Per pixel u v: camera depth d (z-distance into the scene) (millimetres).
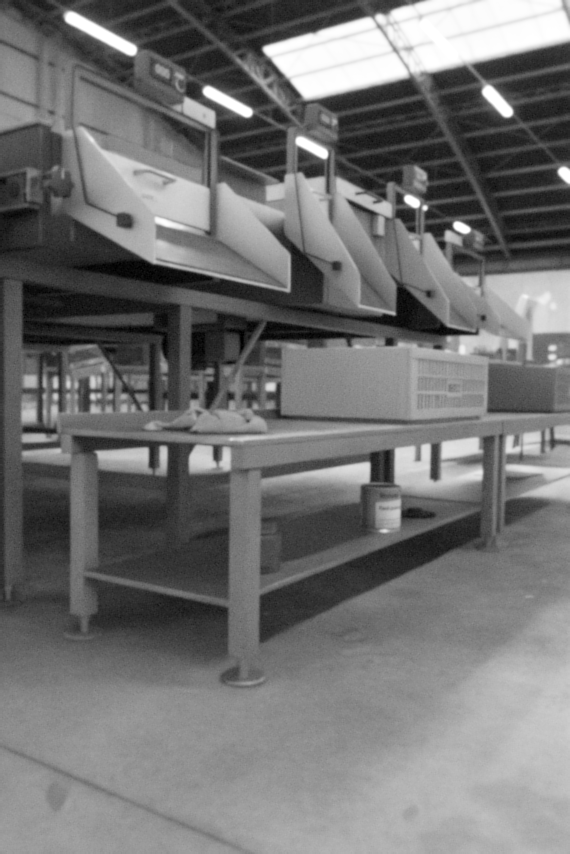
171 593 1396
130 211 1510
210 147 2007
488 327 3360
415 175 2960
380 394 1964
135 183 1768
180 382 2230
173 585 1421
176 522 2253
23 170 1553
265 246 1924
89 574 1516
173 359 2238
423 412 1986
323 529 2014
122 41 13111
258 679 1316
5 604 1744
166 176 1787
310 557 1677
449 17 21743
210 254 1777
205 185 2003
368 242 2460
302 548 1770
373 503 1993
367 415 1987
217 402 2409
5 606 1746
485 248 32709
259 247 1935
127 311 3065
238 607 1312
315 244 2282
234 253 1937
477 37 22376
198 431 1420
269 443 1331
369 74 24840
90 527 1536
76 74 1598
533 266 31963
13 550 1762
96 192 1560
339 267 2221
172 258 1552
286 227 2337
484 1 20929
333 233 2247
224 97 15539
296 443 1407
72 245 1994
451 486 2972
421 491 2809
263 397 6841
